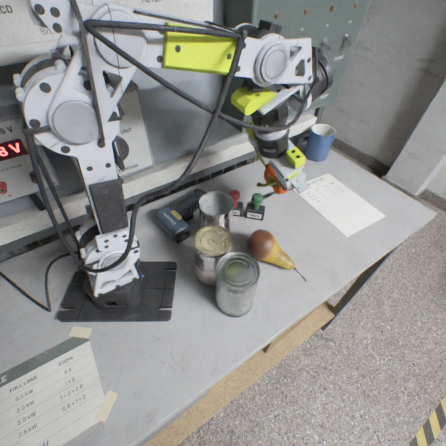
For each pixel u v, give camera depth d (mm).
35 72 235
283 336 1086
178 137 633
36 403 406
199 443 1032
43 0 194
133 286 466
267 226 663
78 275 546
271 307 519
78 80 237
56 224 309
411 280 1545
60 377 431
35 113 237
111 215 350
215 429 1062
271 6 461
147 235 635
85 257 390
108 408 404
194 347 466
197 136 663
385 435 1061
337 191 759
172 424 920
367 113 2135
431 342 1310
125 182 598
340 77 689
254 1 440
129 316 491
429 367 1233
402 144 2008
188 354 458
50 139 257
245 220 675
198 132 657
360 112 2179
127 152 481
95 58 227
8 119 387
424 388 1175
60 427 388
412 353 1273
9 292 529
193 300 525
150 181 626
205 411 947
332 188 767
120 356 454
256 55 311
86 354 454
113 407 405
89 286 459
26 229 528
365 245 629
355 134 2294
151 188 641
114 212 349
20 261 578
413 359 1255
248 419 1086
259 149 487
